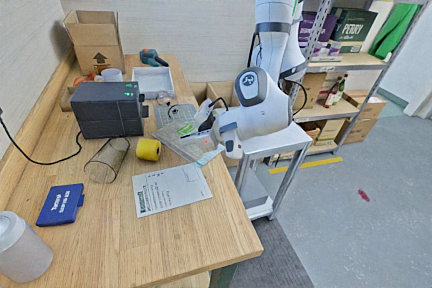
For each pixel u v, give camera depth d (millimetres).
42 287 429
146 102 993
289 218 1624
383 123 2828
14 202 561
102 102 686
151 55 1328
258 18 579
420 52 2959
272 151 1035
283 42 608
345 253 1457
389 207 1787
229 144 548
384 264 1425
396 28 1822
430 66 2875
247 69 543
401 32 1813
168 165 708
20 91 716
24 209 549
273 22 562
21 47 757
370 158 2253
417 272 1404
